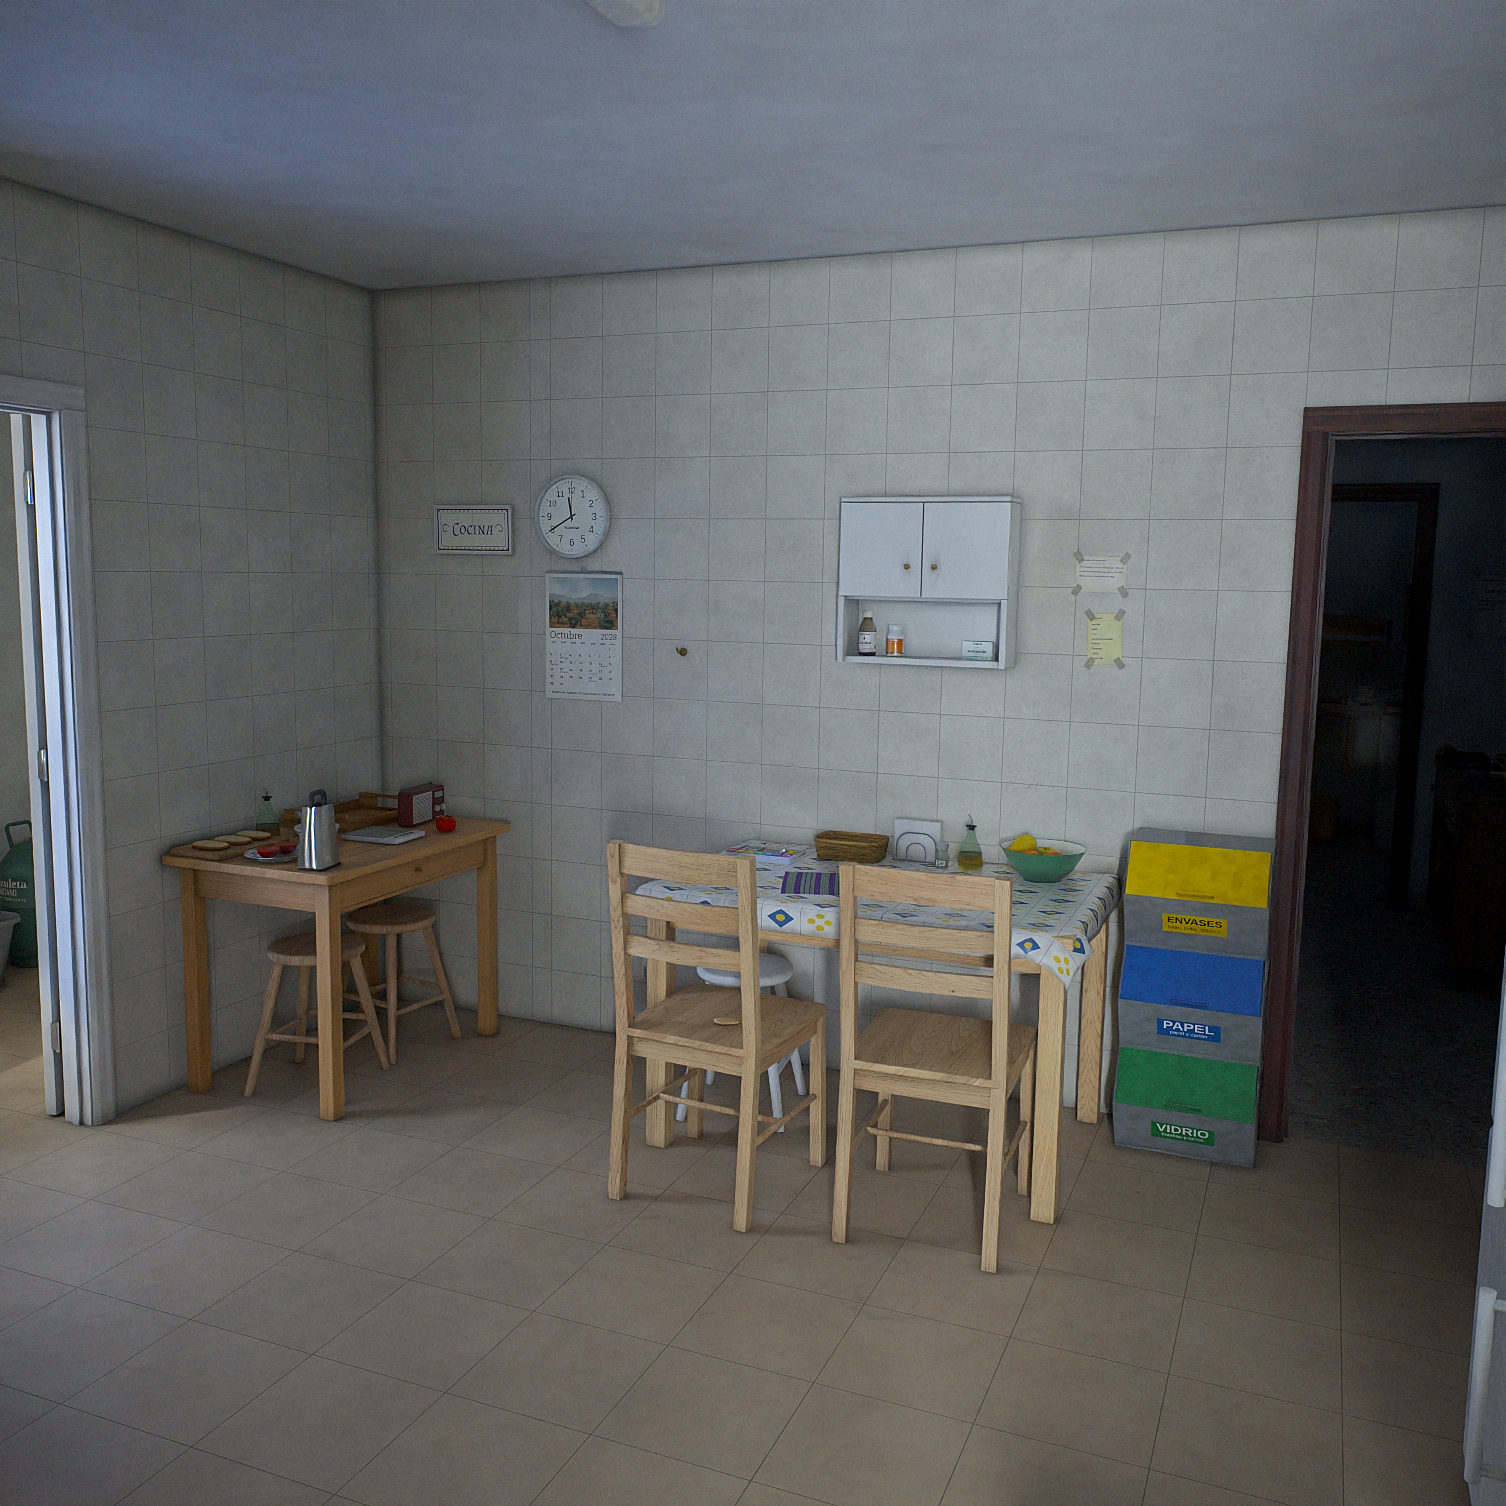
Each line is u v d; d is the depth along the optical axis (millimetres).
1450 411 3644
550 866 4889
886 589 4134
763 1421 2665
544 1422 2651
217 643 4329
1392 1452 2608
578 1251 3312
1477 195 3471
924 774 4321
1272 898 3914
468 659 4925
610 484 4631
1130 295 3930
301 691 4697
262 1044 4235
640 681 4670
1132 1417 2699
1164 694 4015
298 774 4710
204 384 4213
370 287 4851
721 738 4577
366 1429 2621
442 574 4927
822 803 4464
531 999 4983
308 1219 3452
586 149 3204
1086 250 3963
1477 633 6619
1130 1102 3861
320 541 4737
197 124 3076
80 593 3826
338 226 3981
